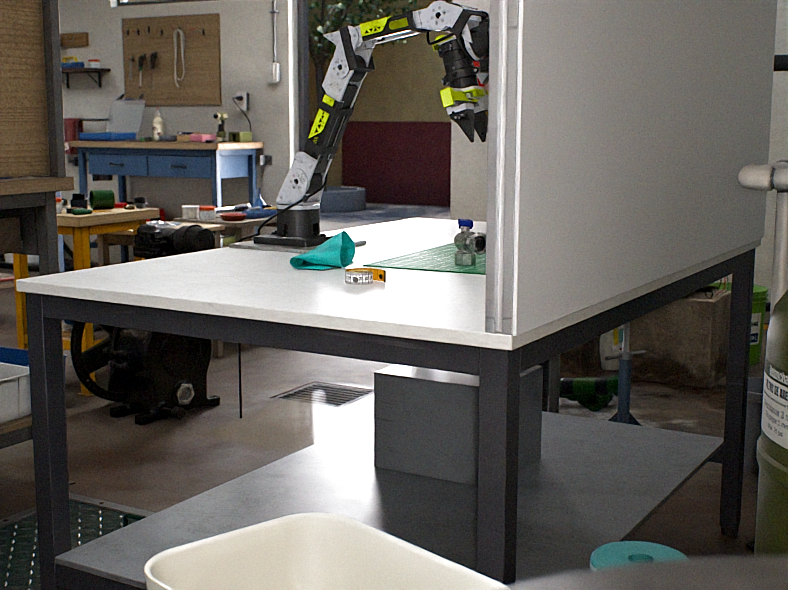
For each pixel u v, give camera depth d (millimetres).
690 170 2045
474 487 2352
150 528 2114
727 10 2169
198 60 6996
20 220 2969
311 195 2361
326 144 2325
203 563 1352
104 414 3792
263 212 4937
